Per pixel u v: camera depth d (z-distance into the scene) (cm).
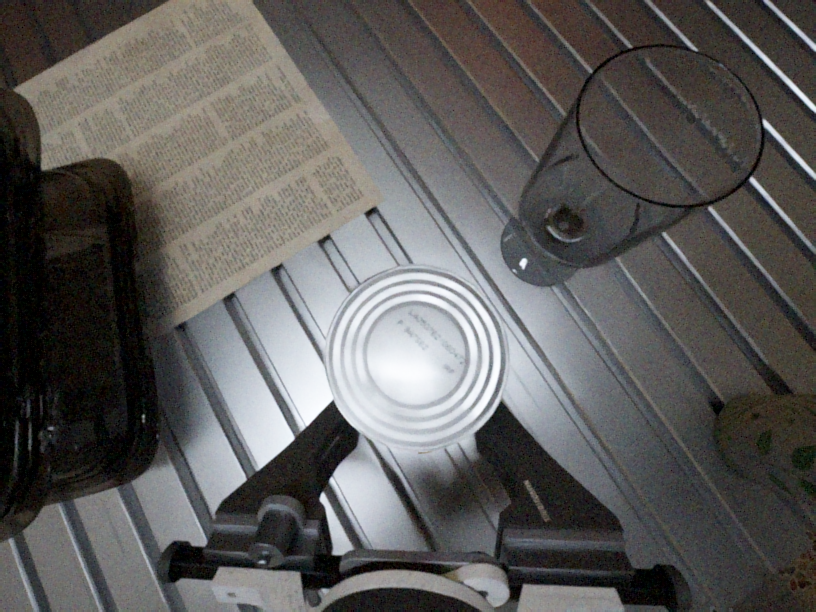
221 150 27.9
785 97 26.5
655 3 28.5
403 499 22.9
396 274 15.0
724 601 20.8
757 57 27.5
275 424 23.9
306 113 28.1
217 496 23.3
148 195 27.5
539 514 12.6
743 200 25.1
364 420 14.0
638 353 23.6
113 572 22.7
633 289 24.8
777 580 45.2
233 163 27.6
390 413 14.0
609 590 11.0
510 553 11.7
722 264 24.4
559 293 25.8
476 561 10.2
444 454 23.1
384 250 25.8
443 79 28.1
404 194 26.5
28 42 31.0
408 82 28.9
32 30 31.2
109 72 29.8
